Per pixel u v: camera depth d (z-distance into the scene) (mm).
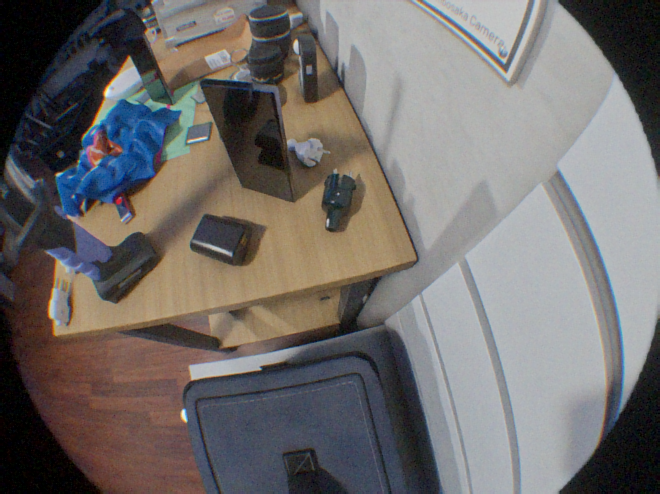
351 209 336
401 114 267
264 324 884
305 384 253
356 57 336
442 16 135
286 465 213
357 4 264
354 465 218
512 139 132
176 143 384
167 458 808
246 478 208
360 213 334
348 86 413
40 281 1086
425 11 157
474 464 184
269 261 310
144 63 333
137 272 285
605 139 55
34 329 959
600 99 61
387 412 243
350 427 236
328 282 303
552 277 100
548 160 110
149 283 298
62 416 775
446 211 234
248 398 247
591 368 73
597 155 62
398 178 325
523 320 124
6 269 1062
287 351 497
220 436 227
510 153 137
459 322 200
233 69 465
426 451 331
